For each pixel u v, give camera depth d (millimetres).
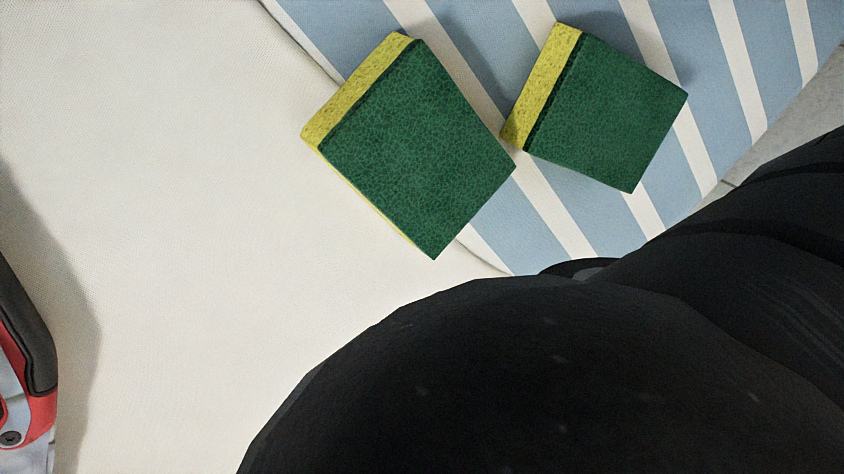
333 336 318
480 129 271
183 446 307
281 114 252
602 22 303
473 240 331
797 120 503
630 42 317
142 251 253
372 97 239
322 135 241
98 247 244
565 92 282
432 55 245
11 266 233
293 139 259
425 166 263
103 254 246
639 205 378
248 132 250
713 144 383
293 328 304
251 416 318
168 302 268
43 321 241
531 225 345
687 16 326
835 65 513
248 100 244
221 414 309
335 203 282
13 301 220
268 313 294
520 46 289
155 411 291
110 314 259
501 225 335
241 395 309
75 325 254
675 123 359
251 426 321
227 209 261
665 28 323
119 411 282
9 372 224
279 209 271
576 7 293
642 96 305
